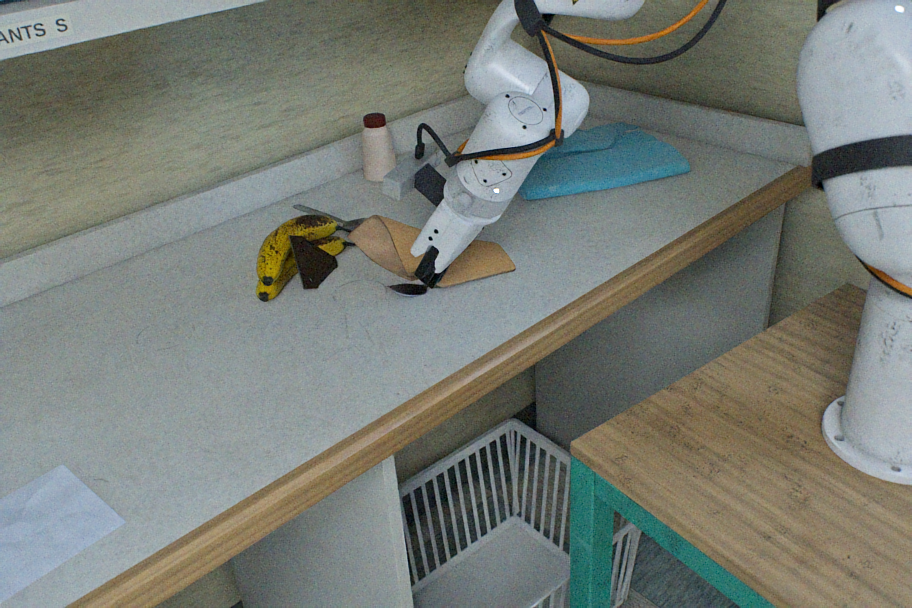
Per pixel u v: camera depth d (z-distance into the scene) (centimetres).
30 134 112.7
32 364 102.5
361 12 142.1
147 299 114.7
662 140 152.3
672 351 175.0
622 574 165.7
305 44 136.8
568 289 108.7
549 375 209.2
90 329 108.8
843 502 72.9
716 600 172.5
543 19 82.9
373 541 105.2
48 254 117.6
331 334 103.5
